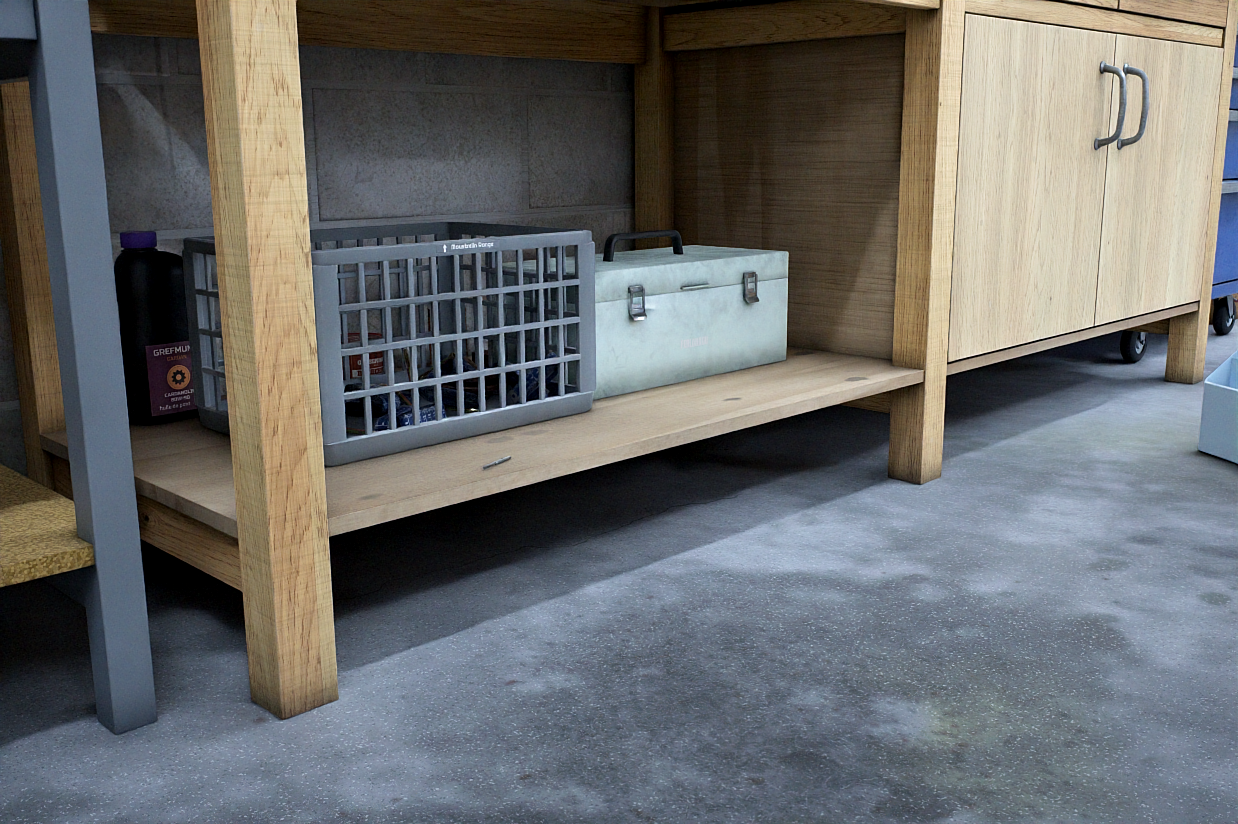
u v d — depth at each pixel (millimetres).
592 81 2092
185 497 1173
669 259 1740
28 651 1253
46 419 1444
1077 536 1588
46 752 1042
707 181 2094
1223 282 3034
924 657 1218
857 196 1881
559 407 1494
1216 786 969
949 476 1879
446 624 1314
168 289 1468
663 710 1109
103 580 1040
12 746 1053
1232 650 1228
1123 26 2104
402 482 1219
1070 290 2095
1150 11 2158
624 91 2150
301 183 1030
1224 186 2821
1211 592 1386
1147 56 2176
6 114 1364
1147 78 2095
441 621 1322
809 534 1606
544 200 2055
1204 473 1883
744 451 2044
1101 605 1350
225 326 1054
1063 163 2007
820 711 1104
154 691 1089
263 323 1024
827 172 1914
